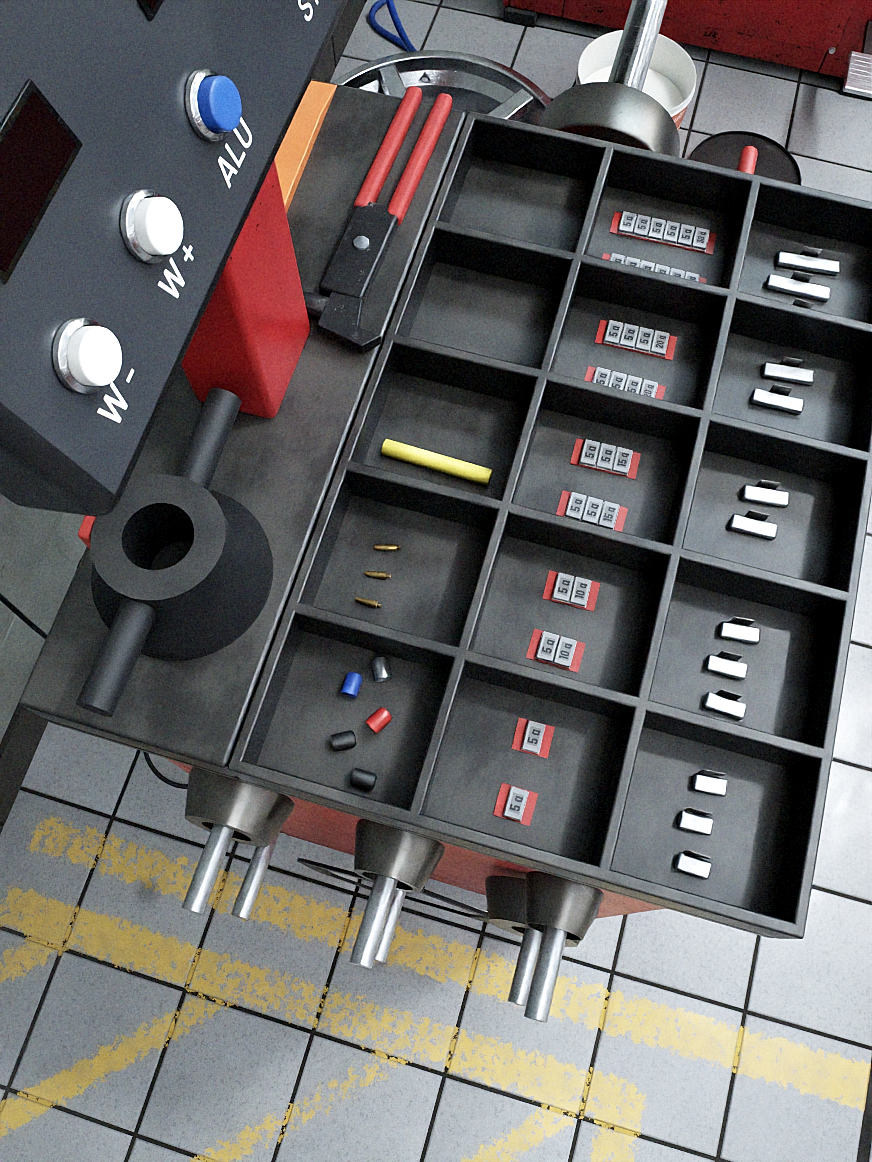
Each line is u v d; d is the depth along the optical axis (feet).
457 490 2.110
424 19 6.706
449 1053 4.436
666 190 2.516
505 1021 4.478
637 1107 4.346
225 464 2.136
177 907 4.663
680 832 1.983
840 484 2.249
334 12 1.602
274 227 1.834
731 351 2.383
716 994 4.511
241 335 1.861
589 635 2.131
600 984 4.531
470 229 2.355
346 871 3.201
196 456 1.932
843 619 2.004
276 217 1.830
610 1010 4.491
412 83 5.793
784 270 2.467
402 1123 4.331
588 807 2.002
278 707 2.079
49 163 1.119
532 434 2.183
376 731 2.035
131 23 1.209
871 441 2.147
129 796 4.850
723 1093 4.362
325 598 2.165
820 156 6.257
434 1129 4.322
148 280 1.300
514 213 2.534
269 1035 4.463
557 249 2.333
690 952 4.578
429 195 2.393
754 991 4.514
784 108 6.403
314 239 2.348
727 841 1.975
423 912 4.651
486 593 2.065
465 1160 4.276
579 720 2.065
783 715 2.066
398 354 2.286
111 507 1.306
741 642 2.123
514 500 2.181
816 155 6.260
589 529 2.076
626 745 1.917
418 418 2.322
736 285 2.294
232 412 1.981
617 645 2.122
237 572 1.950
